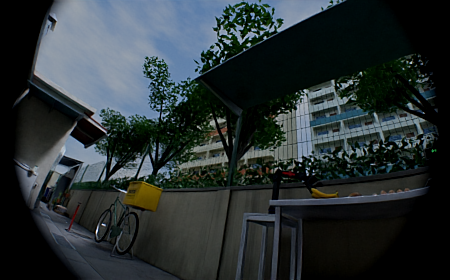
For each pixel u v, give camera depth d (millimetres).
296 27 1822
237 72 2485
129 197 2816
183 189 3016
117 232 2770
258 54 2187
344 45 1936
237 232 2056
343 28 1756
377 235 1270
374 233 1292
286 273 1534
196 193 2798
